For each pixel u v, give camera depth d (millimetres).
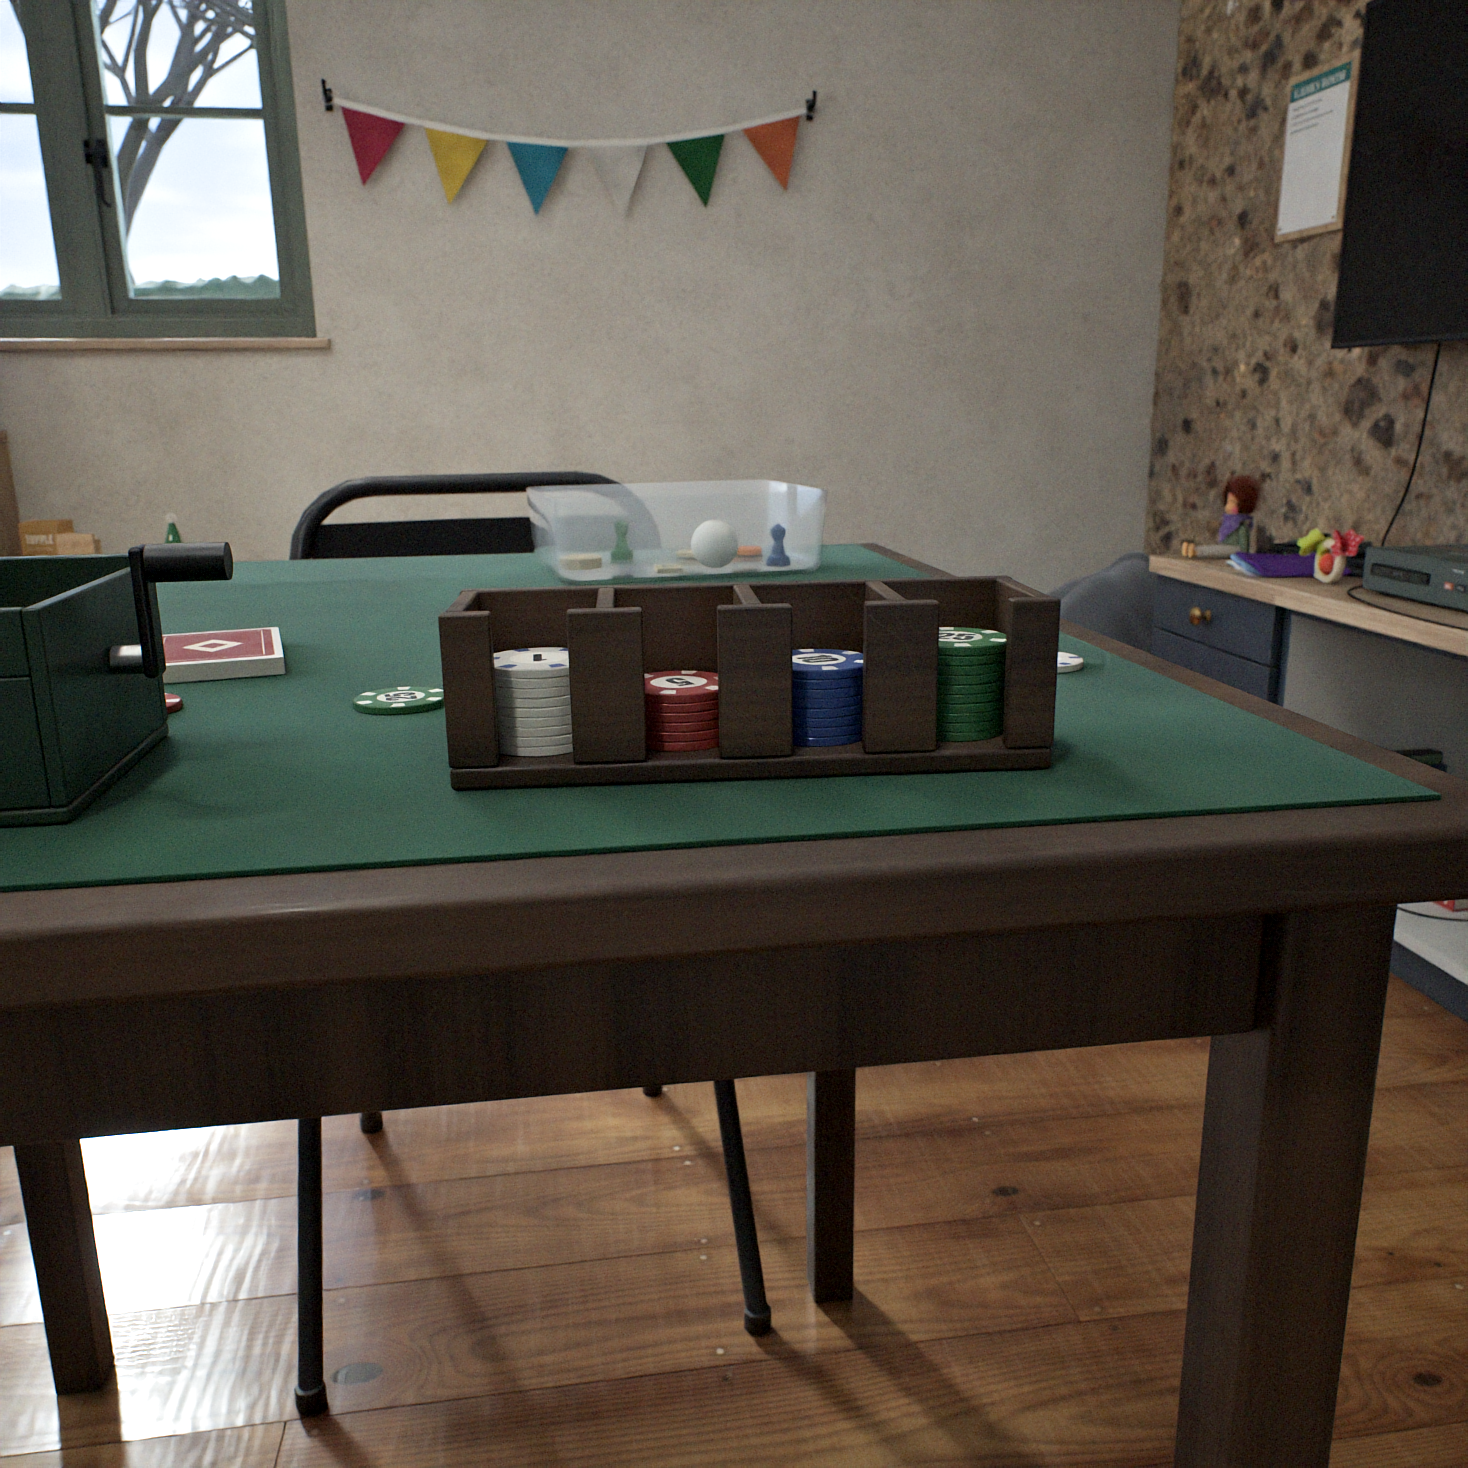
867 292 3269
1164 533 3402
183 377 3073
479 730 407
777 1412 1119
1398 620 1778
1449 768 2207
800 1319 1231
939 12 3131
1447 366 2329
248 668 590
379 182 3034
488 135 3016
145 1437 1102
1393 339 2250
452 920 331
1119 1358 1176
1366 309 2321
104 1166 1496
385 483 1373
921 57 3150
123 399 3065
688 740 425
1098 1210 1390
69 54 3003
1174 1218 1375
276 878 344
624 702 409
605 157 3067
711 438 3300
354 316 3098
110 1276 1307
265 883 340
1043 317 3354
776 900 343
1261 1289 440
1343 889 370
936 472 3413
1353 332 2360
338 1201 1424
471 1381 1159
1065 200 3289
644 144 3073
